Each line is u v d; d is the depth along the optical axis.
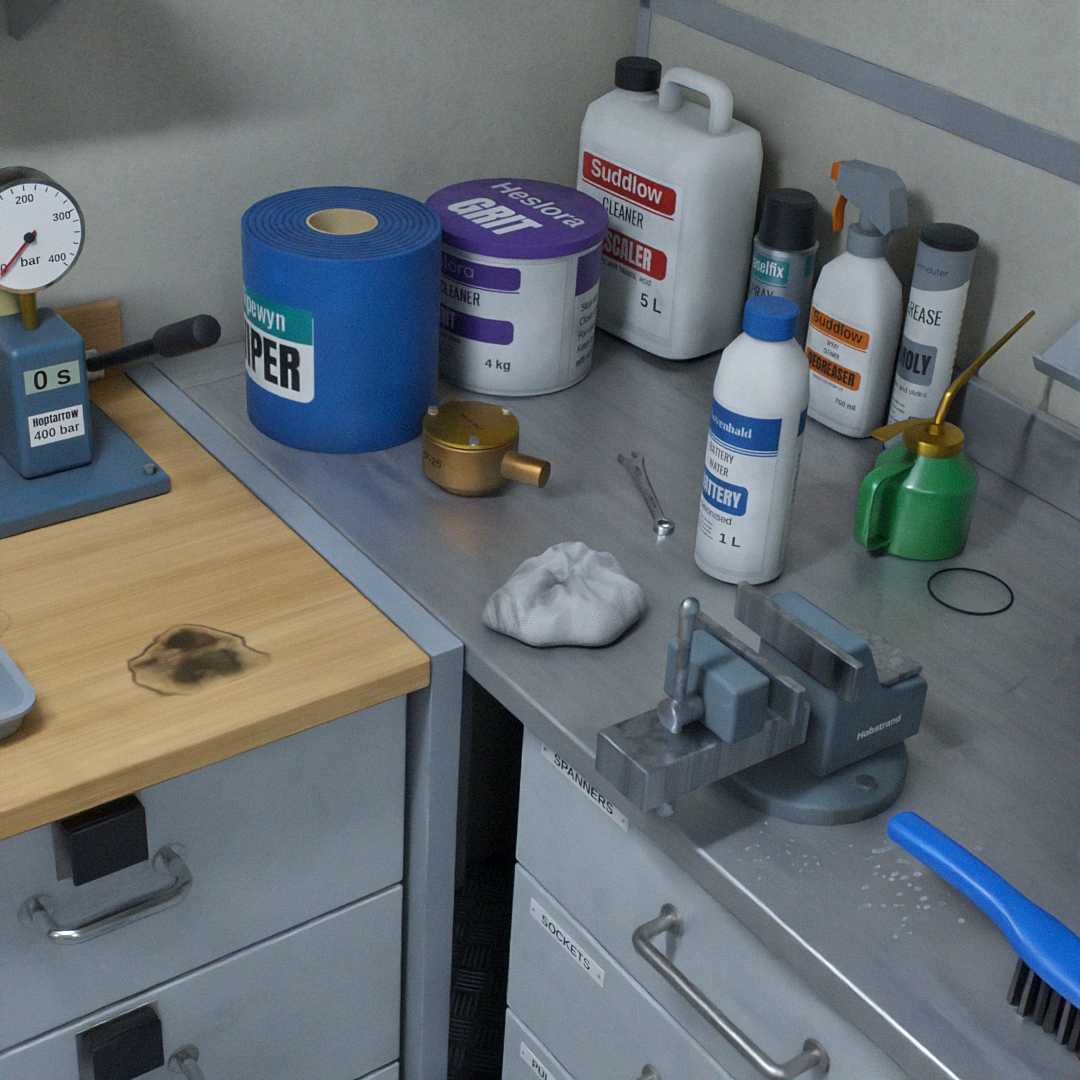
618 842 1.404
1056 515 1.704
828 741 1.292
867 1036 1.163
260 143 1.839
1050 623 1.543
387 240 1.673
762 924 1.227
